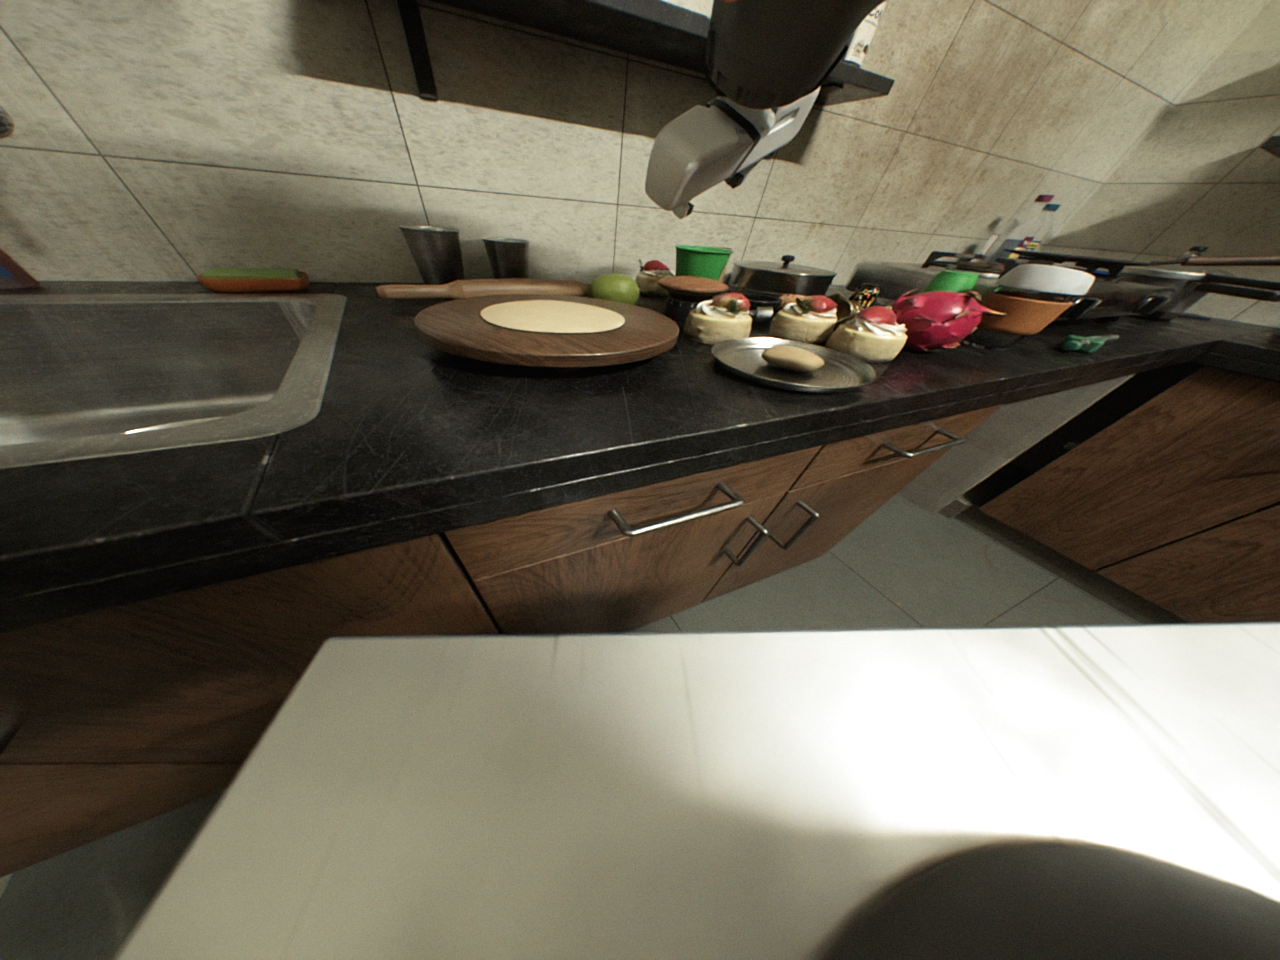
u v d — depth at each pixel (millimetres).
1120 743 123
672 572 563
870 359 421
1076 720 128
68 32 344
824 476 496
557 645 136
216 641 260
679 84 544
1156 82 886
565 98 509
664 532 428
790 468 428
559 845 94
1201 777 117
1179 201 1001
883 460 544
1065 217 1152
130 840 535
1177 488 848
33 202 407
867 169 766
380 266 572
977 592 1030
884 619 936
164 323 436
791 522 608
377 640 133
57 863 513
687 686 128
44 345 411
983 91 734
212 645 262
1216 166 943
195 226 467
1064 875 86
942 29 623
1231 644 158
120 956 76
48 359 420
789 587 996
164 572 171
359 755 106
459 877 88
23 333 398
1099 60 782
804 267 716
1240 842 104
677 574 581
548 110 511
